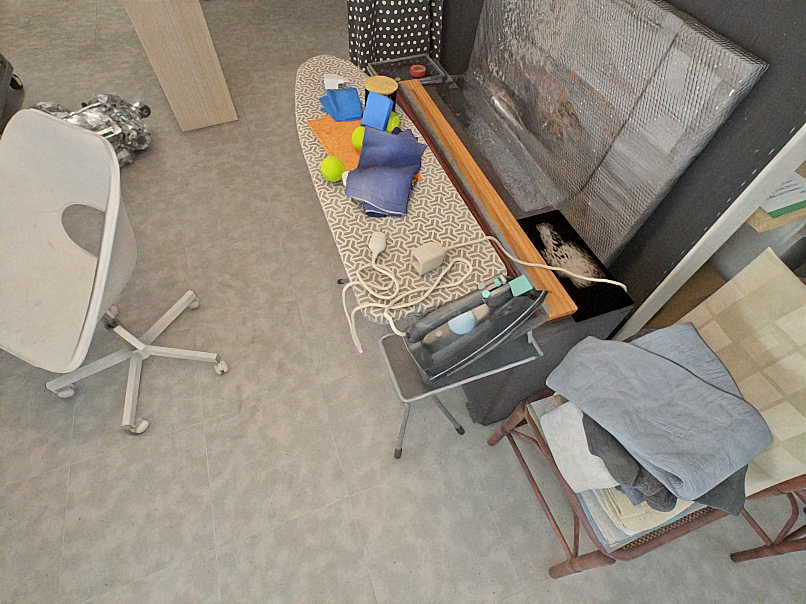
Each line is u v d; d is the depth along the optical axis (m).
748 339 0.962
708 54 0.948
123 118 2.376
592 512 1.045
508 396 1.405
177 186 2.387
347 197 1.136
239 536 1.426
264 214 2.285
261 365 1.780
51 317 1.293
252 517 1.458
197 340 1.839
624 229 1.247
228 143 2.621
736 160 0.995
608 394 0.852
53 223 1.395
